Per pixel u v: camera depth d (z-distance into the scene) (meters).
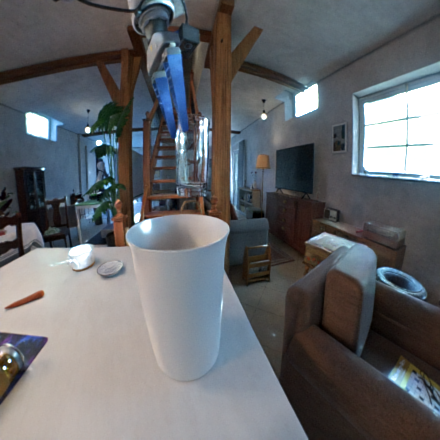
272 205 3.477
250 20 1.444
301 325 0.542
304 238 2.485
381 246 1.183
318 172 2.674
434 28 0.662
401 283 0.835
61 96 2.182
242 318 0.529
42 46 1.092
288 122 3.429
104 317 0.456
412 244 1.135
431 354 0.383
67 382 0.236
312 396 0.434
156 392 0.285
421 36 0.780
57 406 0.187
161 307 0.269
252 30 1.424
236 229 2.100
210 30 1.619
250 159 5.689
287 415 0.244
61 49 1.262
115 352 0.352
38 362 0.241
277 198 3.257
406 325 0.505
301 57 1.909
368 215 1.726
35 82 1.547
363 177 1.776
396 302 0.574
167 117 0.325
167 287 0.259
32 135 2.456
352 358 0.381
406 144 1.248
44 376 0.222
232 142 7.595
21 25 0.773
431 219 0.940
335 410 0.348
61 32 1.062
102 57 1.626
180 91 0.265
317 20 1.242
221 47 1.348
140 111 3.946
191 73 4.383
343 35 1.300
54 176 3.411
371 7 0.868
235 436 0.220
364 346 0.587
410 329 0.486
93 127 1.083
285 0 1.123
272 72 2.378
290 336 0.579
